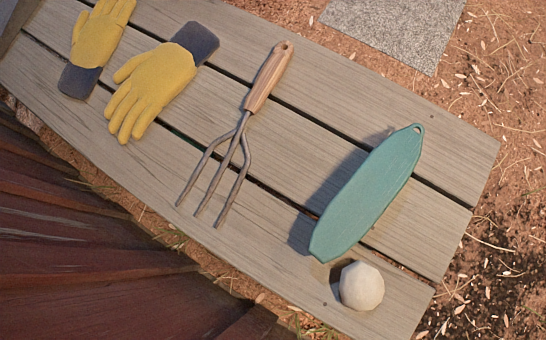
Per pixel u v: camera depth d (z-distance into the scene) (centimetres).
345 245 40.0
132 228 82.9
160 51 53.4
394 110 51.1
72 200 63.7
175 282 65.1
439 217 46.6
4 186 45.9
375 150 42.8
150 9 59.0
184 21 57.6
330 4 108.8
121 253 55.4
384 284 44.8
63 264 37.1
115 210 80.7
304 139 50.7
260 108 50.7
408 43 103.6
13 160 63.4
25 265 30.5
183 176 50.3
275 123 51.5
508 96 97.6
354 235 40.2
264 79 50.4
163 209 49.1
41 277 31.4
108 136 52.7
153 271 59.1
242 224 48.0
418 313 43.4
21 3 58.1
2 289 26.4
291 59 54.2
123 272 48.7
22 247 33.3
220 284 88.6
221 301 71.7
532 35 102.8
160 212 49.0
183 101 53.4
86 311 34.2
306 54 54.3
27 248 34.0
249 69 54.2
